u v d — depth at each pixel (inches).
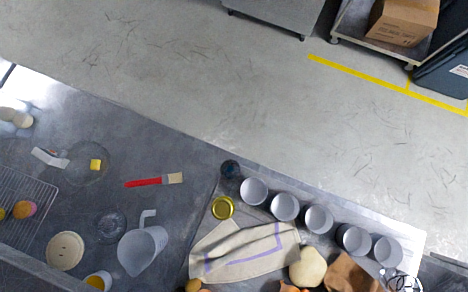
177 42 78.52
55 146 35.21
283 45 78.51
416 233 32.98
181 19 80.31
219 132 72.31
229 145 71.50
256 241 31.07
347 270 31.06
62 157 33.49
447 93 73.13
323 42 78.82
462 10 62.92
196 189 34.04
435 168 70.42
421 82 73.13
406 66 74.67
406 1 64.20
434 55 66.03
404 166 70.49
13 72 37.61
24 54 77.31
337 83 75.83
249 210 32.65
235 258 30.89
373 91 75.34
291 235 31.41
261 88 75.33
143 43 78.37
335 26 70.09
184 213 33.36
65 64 76.66
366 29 72.99
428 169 70.35
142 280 31.57
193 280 29.48
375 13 68.77
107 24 79.76
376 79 76.17
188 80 75.76
